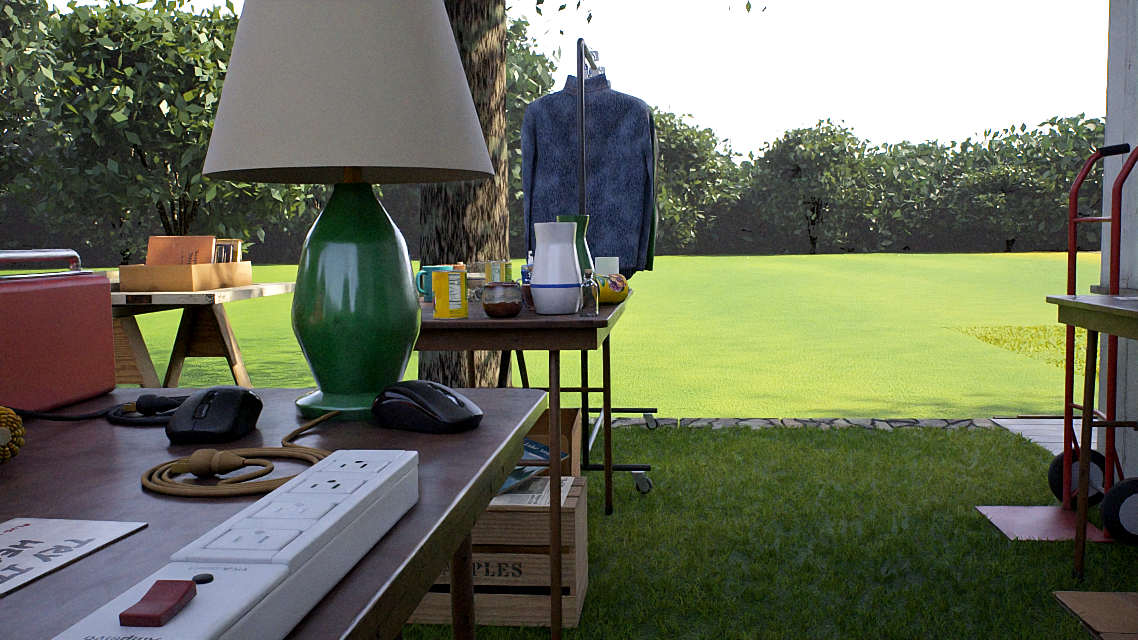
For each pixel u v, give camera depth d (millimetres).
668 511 3259
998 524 3051
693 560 2738
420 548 551
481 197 7602
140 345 3371
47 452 812
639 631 2267
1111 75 3437
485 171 937
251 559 425
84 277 1076
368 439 844
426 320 2076
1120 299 2358
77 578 504
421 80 885
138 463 766
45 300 993
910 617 2322
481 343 2101
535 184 3658
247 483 678
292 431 860
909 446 4202
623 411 4650
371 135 850
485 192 7610
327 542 469
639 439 4380
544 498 2358
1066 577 2571
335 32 860
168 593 373
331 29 860
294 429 894
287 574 421
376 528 545
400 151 858
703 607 2408
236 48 904
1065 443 3179
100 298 1097
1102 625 2237
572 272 2161
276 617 409
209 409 850
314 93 849
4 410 754
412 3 899
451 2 7402
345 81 853
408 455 620
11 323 938
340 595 474
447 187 7573
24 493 678
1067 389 3162
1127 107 3277
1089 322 2339
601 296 2410
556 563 2151
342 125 846
